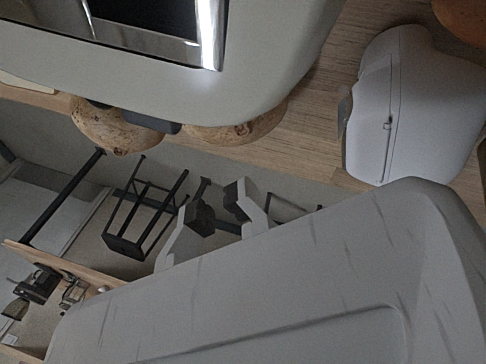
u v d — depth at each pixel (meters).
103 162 2.434
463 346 0.062
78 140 2.285
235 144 0.272
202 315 0.109
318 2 0.063
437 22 0.216
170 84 0.093
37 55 0.102
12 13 0.090
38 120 2.241
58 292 2.158
